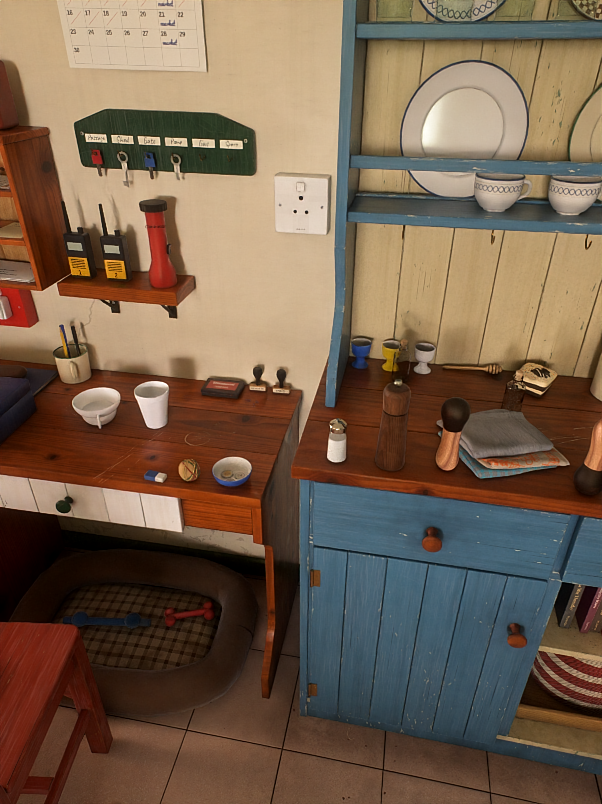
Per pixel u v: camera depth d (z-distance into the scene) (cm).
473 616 118.9
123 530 197.2
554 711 143.2
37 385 151.0
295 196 122.2
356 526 111.7
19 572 181.3
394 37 91.8
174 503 122.4
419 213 106.3
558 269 123.4
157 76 119.5
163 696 147.7
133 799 138.0
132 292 132.7
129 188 133.0
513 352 135.1
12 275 136.6
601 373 124.7
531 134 111.2
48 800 120.0
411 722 143.0
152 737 150.0
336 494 108.3
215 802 137.5
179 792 139.2
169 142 124.0
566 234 119.4
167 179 130.3
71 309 153.4
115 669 155.2
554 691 148.6
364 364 138.4
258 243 134.2
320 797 138.5
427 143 114.0
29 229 126.5
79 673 128.3
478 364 138.5
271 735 150.5
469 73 106.4
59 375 154.5
